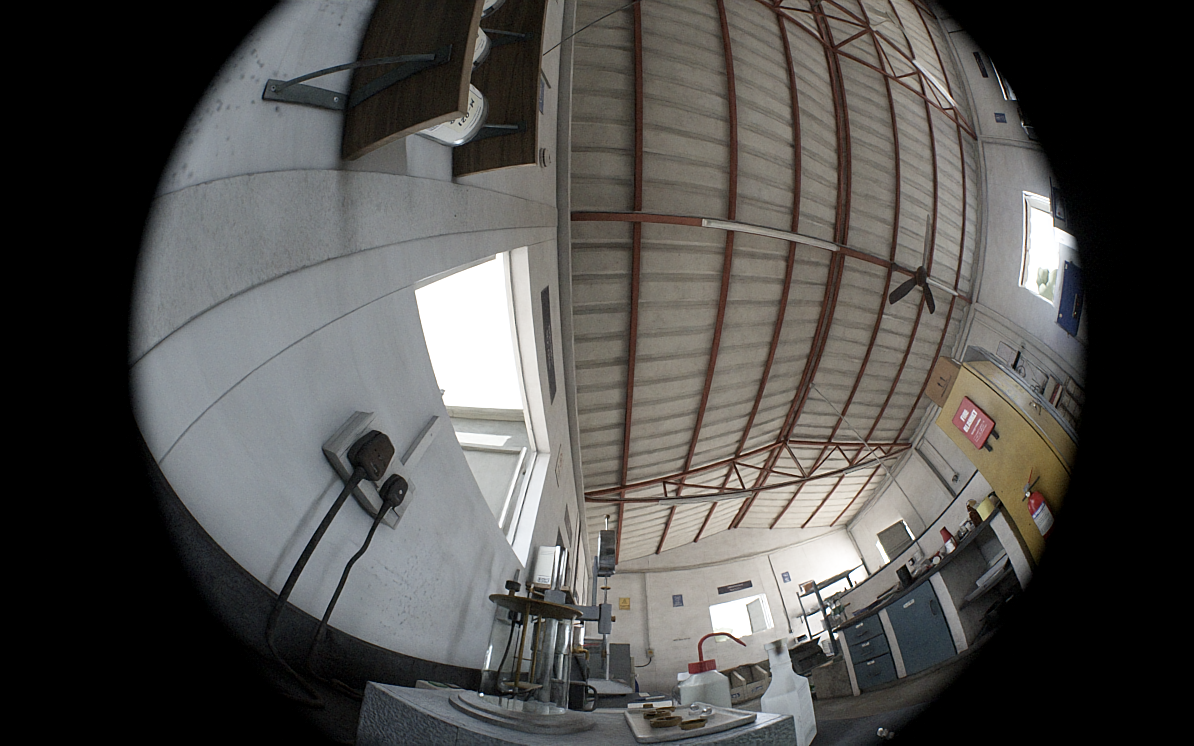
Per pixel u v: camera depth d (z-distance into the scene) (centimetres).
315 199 16.5
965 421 57.8
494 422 240.0
